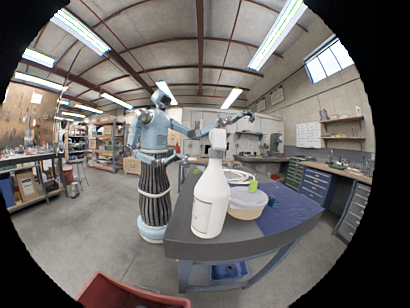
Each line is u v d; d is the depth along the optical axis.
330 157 0.732
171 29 1.628
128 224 1.073
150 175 0.882
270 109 3.112
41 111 0.708
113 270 0.354
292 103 1.893
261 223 0.213
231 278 0.290
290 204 0.257
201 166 0.981
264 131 2.564
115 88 4.784
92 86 3.594
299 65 1.131
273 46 0.955
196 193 0.209
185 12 1.040
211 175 0.203
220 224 0.196
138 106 6.021
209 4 0.735
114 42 1.659
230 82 4.350
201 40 1.791
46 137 0.971
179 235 0.205
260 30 1.090
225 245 0.174
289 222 0.172
